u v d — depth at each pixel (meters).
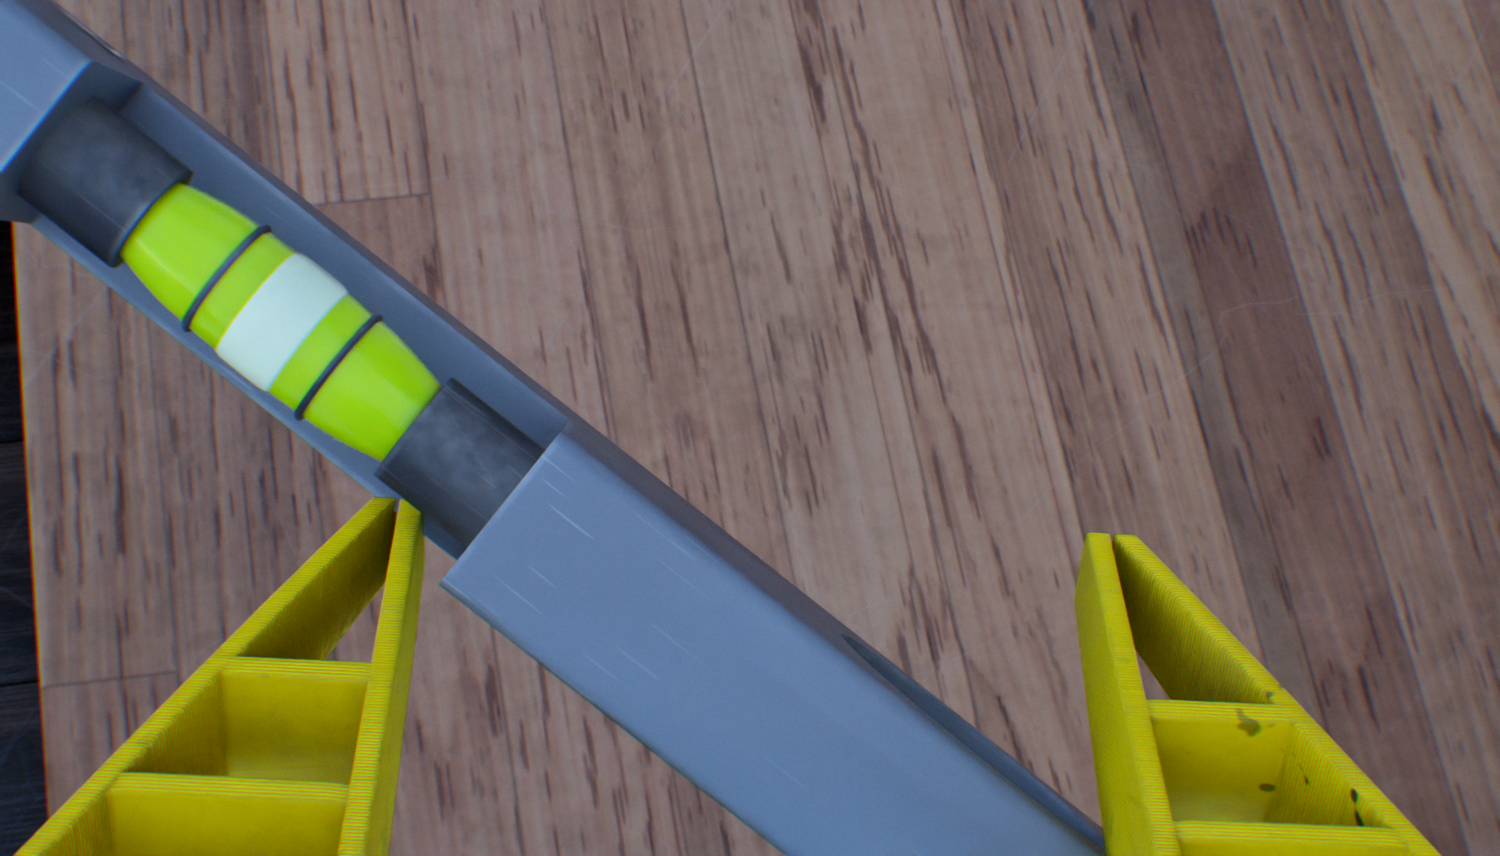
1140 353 0.417
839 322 0.414
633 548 0.219
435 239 0.413
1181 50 0.445
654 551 0.219
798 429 0.404
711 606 0.219
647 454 0.400
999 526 0.401
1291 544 0.405
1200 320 0.421
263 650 0.223
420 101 0.424
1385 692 0.395
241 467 0.392
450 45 0.429
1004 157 0.431
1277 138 0.439
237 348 0.224
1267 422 0.414
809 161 0.427
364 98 0.423
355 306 0.226
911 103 0.434
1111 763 0.225
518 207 0.417
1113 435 0.410
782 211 0.422
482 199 0.417
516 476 0.225
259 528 0.387
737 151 0.426
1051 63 0.441
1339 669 0.396
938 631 0.392
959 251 0.422
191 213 0.223
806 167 0.426
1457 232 0.434
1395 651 0.398
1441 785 0.389
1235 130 0.438
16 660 1.338
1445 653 0.399
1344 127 0.441
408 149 0.420
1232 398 0.415
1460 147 0.442
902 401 0.409
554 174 0.420
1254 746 0.223
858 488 0.401
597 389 0.404
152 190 0.222
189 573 0.383
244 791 0.204
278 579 0.384
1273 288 0.425
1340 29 0.450
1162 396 0.414
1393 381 0.420
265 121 0.419
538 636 0.219
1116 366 0.415
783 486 0.400
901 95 0.434
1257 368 0.418
